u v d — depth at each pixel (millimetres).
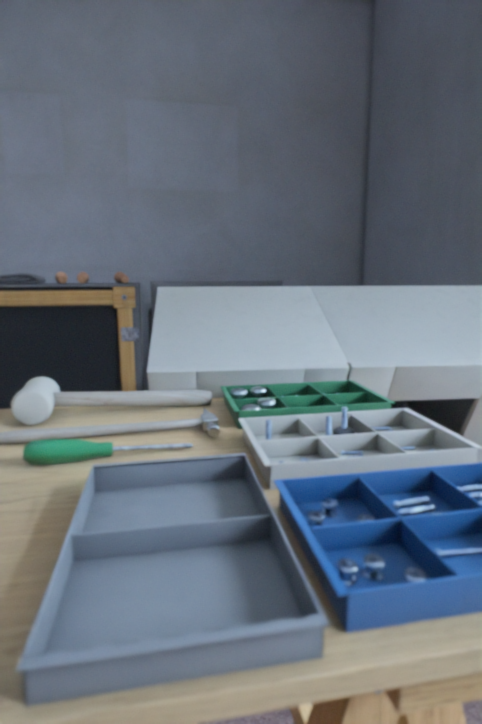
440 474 455
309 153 2652
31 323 1896
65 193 2448
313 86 2592
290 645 251
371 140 2661
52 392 710
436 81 2031
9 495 454
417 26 2161
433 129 2065
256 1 2462
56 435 602
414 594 279
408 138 2272
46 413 670
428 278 2145
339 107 2639
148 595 306
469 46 1812
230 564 339
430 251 2121
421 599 281
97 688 234
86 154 2434
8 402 1933
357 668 251
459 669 264
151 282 2299
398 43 2332
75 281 2532
